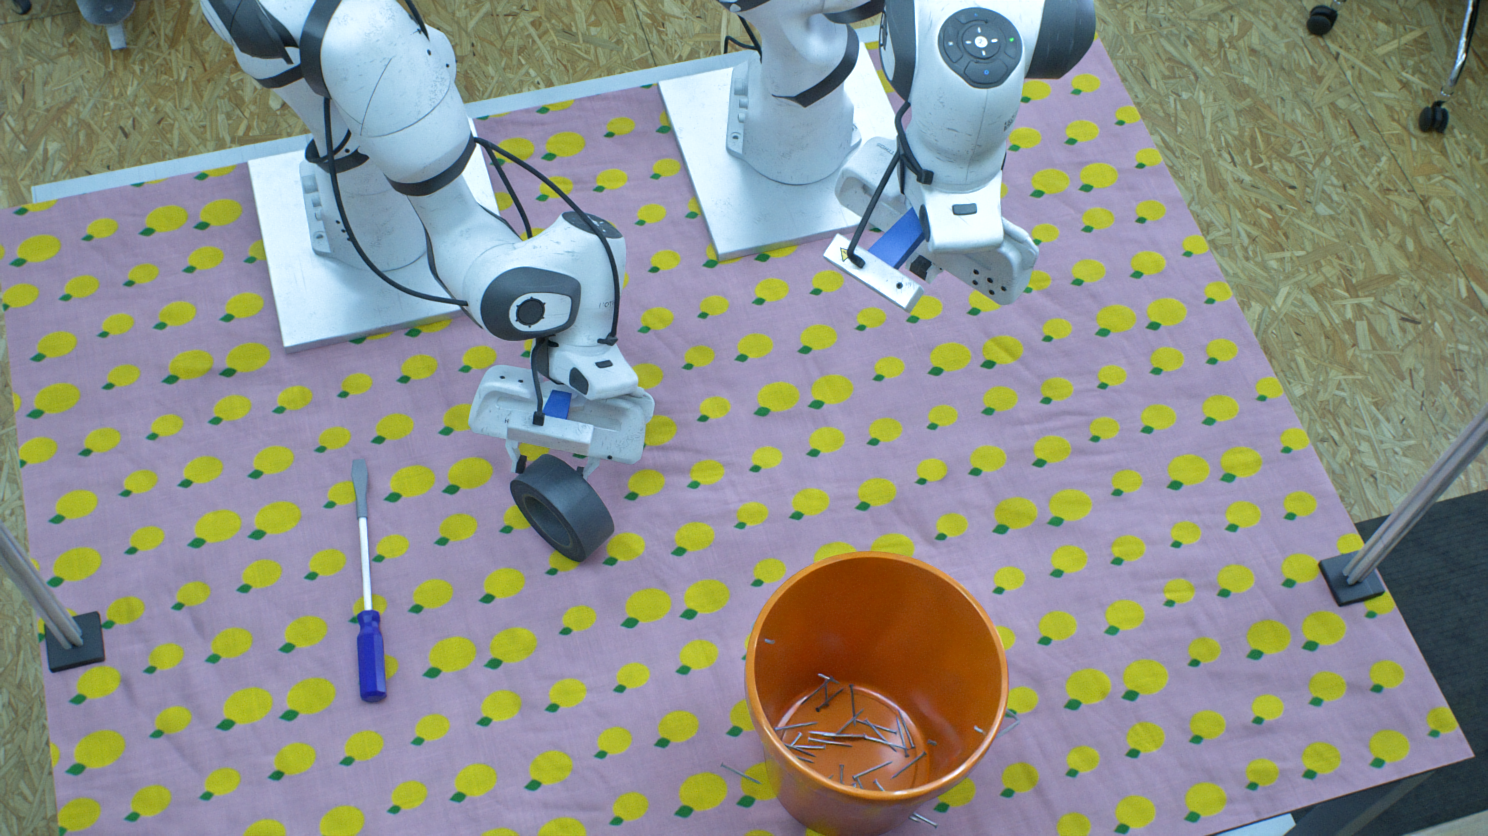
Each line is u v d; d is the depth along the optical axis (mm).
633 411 1907
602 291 1823
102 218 2229
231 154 2294
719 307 2208
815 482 2088
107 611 1958
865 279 1478
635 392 1909
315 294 2166
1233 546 2074
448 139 1627
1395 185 3298
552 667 1952
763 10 2015
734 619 1993
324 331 2139
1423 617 2837
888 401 2151
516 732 1912
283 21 1565
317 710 1913
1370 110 3389
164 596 1971
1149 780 1921
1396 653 2014
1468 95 3422
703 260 2244
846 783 1896
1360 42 3479
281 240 2204
